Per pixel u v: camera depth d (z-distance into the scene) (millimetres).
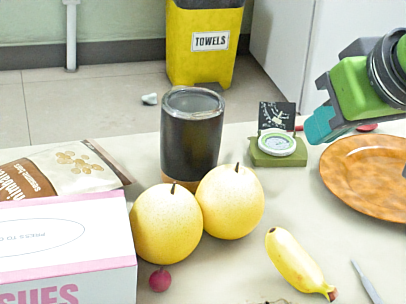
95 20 2688
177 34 2540
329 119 606
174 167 878
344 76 586
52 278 634
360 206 893
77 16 2652
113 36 2745
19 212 705
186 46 2552
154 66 2813
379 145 1040
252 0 2936
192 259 789
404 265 827
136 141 991
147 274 759
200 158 875
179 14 2499
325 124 660
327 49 2408
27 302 635
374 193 944
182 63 2582
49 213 710
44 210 713
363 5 2395
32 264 643
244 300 743
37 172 834
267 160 972
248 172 831
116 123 2388
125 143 983
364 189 949
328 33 2382
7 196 800
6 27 2559
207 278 765
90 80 2638
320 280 759
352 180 965
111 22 2718
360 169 993
